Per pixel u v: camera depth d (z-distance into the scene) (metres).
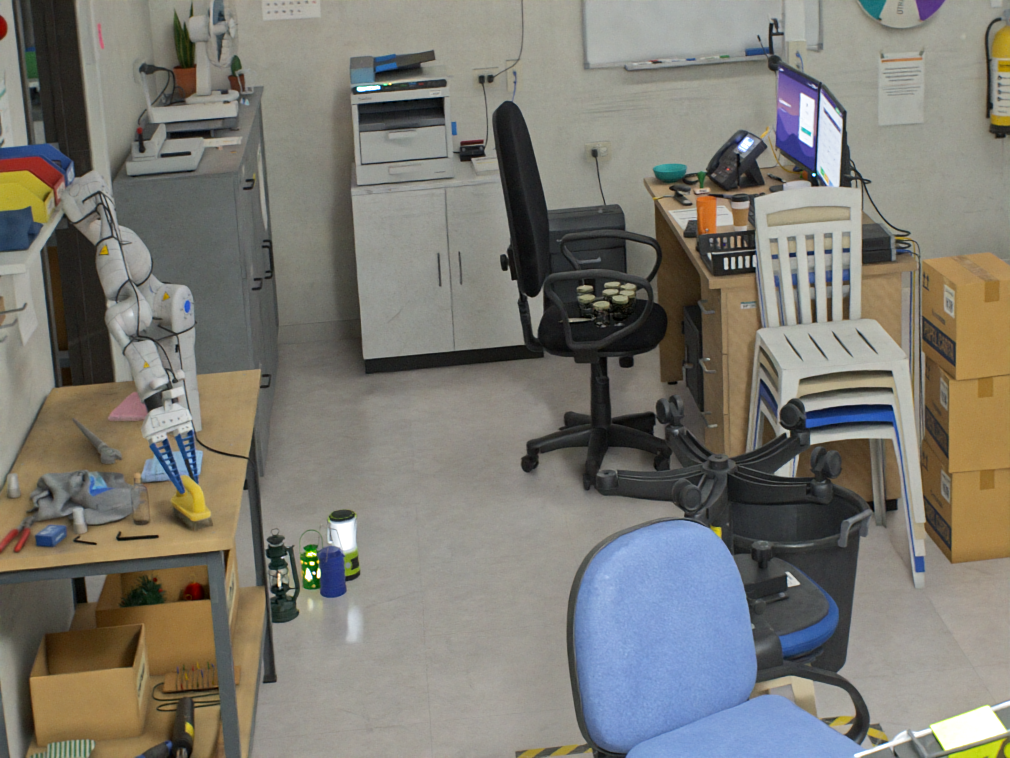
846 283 6.129
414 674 5.475
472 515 6.559
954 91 8.549
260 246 7.468
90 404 5.128
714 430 6.422
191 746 4.519
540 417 7.445
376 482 6.914
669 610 3.740
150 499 4.440
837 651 5.279
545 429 7.314
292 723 5.251
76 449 4.800
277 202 8.444
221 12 8.226
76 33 6.177
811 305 6.139
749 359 6.167
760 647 4.119
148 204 6.643
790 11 7.410
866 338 5.851
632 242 8.608
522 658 5.523
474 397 7.724
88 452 4.772
